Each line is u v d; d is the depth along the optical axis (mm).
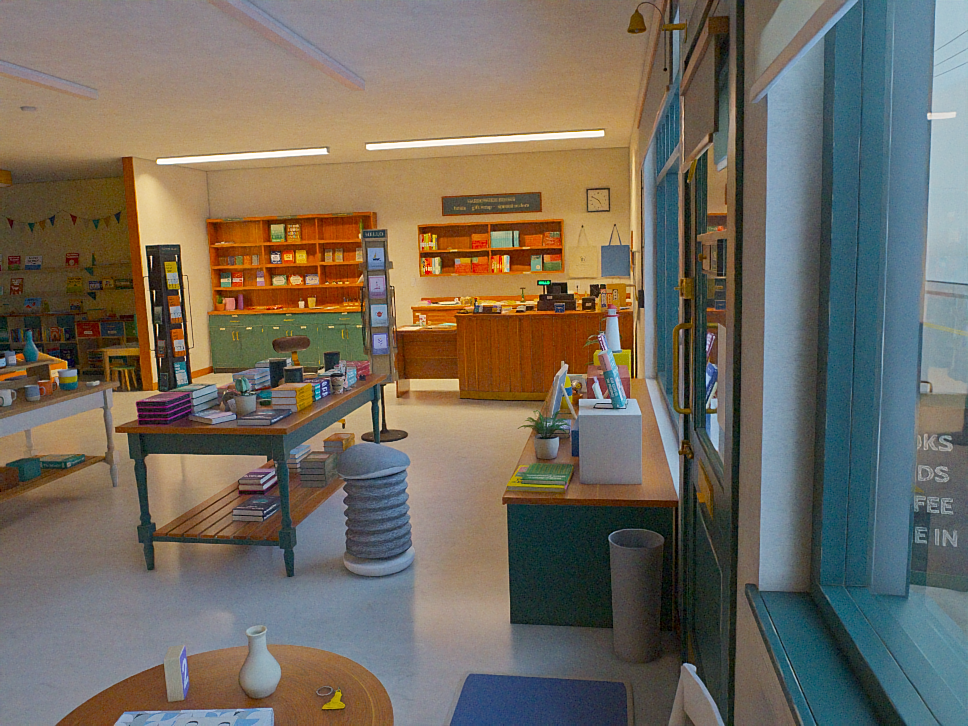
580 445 3170
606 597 3043
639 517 2973
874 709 968
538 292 10056
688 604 2597
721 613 1850
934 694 928
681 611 2666
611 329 5397
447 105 6611
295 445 3739
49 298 11276
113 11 3845
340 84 5674
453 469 5435
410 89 5930
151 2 3739
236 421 3677
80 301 11025
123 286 10896
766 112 1221
